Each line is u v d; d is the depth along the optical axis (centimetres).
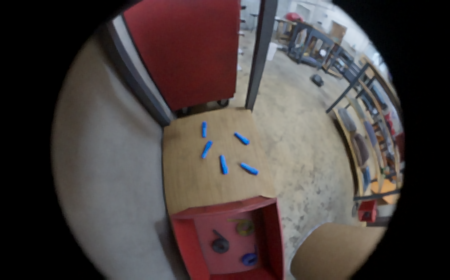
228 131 50.0
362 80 95.0
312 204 54.9
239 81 95.1
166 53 29.5
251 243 32.0
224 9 16.5
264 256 28.9
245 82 94.6
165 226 32.6
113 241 7.8
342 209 48.6
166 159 45.3
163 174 42.8
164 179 42.0
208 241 32.5
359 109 46.2
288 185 61.1
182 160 45.2
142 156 32.2
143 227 20.9
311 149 69.7
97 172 11.4
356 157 52.2
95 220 6.1
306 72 116.2
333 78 130.0
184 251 19.7
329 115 84.0
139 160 30.0
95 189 9.5
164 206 38.0
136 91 26.3
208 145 45.3
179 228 23.3
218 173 43.4
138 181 27.0
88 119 9.0
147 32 16.2
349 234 17.3
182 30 22.1
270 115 79.9
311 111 83.9
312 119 80.2
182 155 46.0
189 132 50.0
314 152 68.7
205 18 19.5
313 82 105.4
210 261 28.5
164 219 34.2
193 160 45.2
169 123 51.0
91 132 10.4
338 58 86.1
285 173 64.0
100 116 13.1
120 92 19.9
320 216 50.5
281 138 72.8
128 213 17.7
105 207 10.7
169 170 43.5
